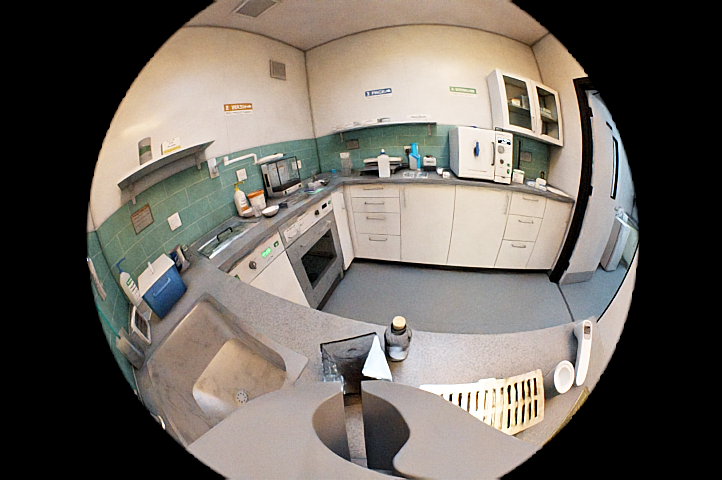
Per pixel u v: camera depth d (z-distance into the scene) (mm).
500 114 972
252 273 710
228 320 327
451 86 1174
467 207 1251
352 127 1574
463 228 1348
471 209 1245
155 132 330
